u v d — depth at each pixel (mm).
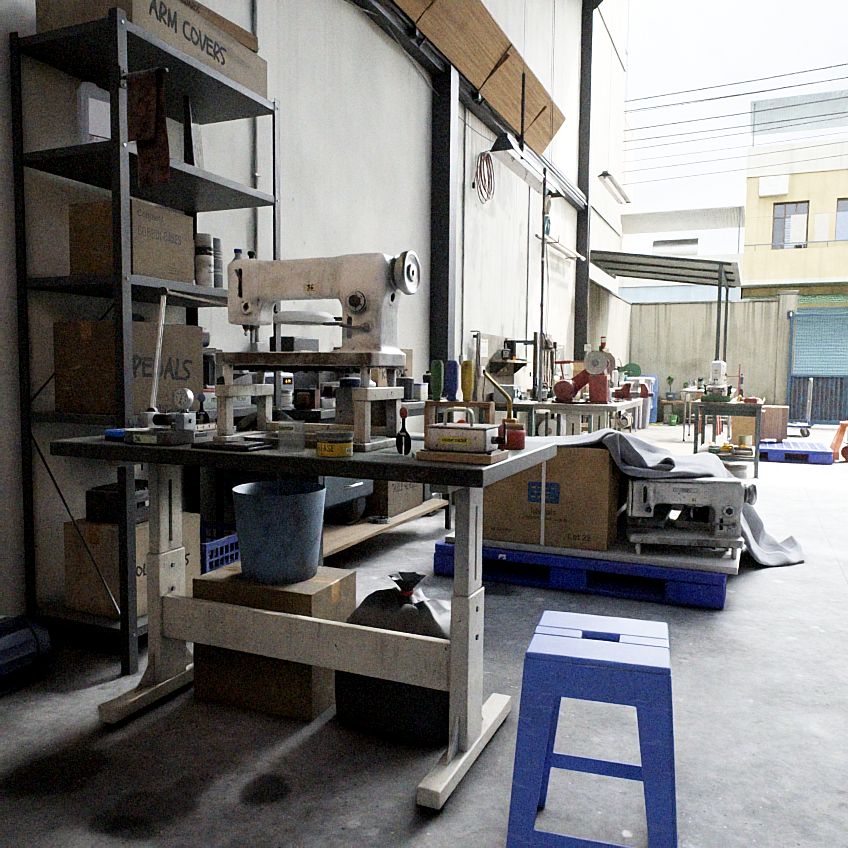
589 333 11175
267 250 3753
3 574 2484
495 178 6936
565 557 3325
